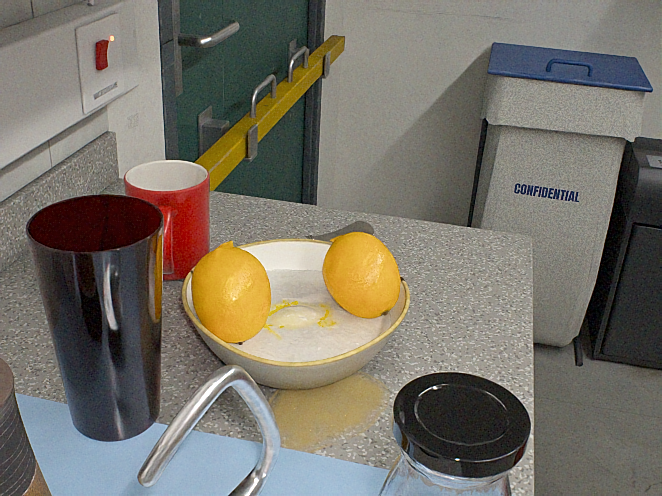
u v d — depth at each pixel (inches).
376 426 22.32
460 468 9.75
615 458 73.13
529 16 82.61
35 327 25.84
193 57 48.94
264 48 63.57
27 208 29.97
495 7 82.97
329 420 22.42
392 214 96.95
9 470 13.01
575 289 82.26
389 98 90.25
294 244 27.55
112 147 36.19
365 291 23.68
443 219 95.70
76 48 29.09
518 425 10.33
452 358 25.49
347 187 96.65
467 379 11.19
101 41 30.17
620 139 74.59
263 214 34.52
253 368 21.83
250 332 22.51
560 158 76.24
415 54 87.23
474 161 91.41
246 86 60.42
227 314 22.01
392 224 34.27
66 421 21.73
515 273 30.85
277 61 67.94
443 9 84.30
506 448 9.92
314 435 21.82
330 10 80.34
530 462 21.29
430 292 29.20
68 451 20.70
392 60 88.13
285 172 76.66
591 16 81.18
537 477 70.44
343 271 23.86
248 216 34.26
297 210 35.06
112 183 36.73
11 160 26.10
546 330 85.60
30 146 27.09
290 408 22.81
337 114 92.47
